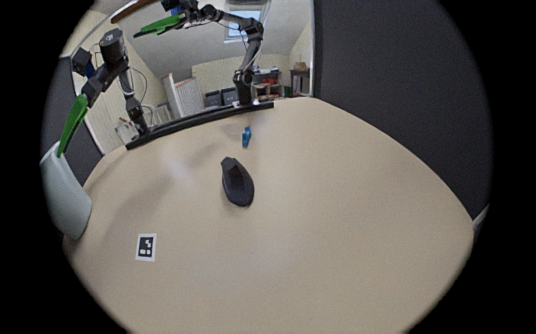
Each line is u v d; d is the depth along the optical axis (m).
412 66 0.194
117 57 0.100
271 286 0.117
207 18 0.289
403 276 0.066
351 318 0.051
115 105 0.844
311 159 0.318
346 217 0.188
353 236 0.158
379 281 0.083
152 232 0.165
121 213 0.178
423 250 0.077
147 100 1.667
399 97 0.293
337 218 0.190
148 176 0.292
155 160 0.354
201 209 0.220
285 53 2.794
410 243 0.104
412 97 0.242
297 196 0.237
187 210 0.216
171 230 0.178
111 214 0.165
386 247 0.122
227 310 0.084
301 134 0.417
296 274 0.128
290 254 0.154
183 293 0.091
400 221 0.147
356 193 0.223
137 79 1.295
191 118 0.591
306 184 0.258
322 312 0.074
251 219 0.205
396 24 0.158
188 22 0.229
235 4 1.218
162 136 0.501
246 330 0.059
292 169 0.295
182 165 0.327
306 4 1.317
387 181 0.229
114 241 0.114
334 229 0.175
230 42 2.006
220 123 0.533
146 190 0.250
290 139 0.396
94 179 0.257
